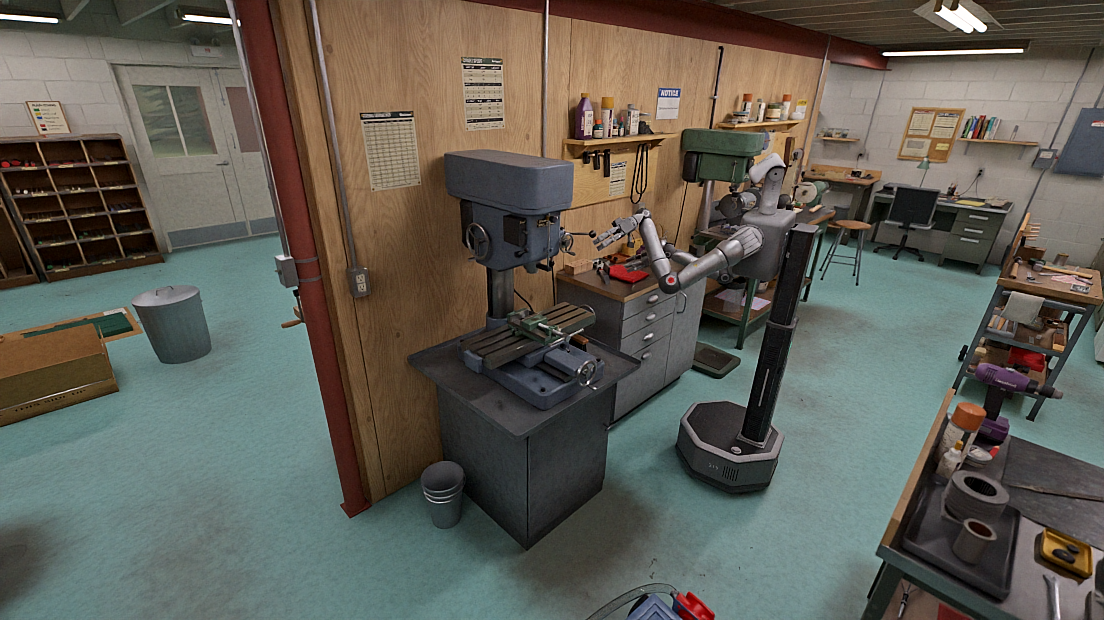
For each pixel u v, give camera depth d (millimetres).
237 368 3423
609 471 2570
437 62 1856
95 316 4120
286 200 1658
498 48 2025
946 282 5305
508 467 2017
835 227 6591
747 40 3524
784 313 2112
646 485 2483
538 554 2103
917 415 3076
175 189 5643
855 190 6267
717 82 3260
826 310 4550
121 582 1947
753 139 2866
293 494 2383
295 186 1654
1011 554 1150
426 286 2145
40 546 2090
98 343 3352
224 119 5751
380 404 2169
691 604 1708
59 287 4687
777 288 2108
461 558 2077
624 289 2527
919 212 5684
